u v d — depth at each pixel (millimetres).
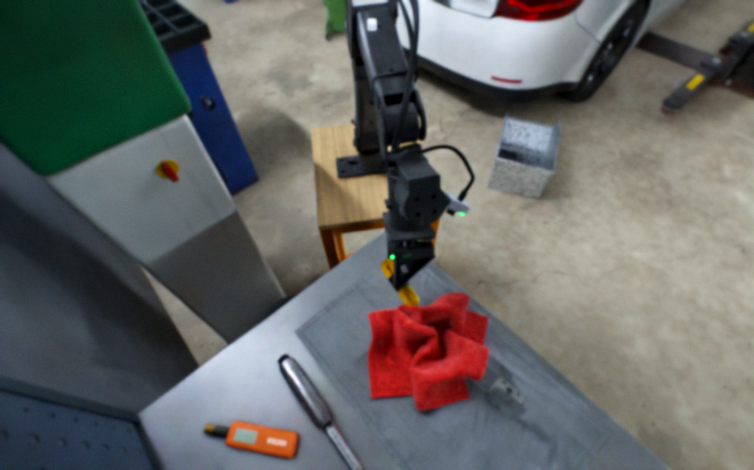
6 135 614
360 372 656
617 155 2232
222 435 590
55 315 752
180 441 600
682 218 1948
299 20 3317
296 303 737
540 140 2252
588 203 2021
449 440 592
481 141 2331
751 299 1676
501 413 613
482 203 2036
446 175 2166
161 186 872
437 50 2068
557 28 1732
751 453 1332
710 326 1607
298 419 615
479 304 728
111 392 747
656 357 1535
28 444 381
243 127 2461
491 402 617
